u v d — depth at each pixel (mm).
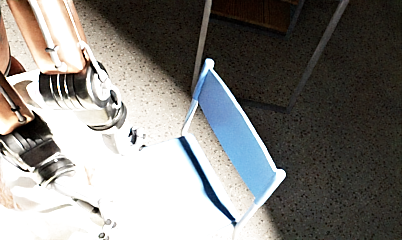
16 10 423
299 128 1885
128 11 1954
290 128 1867
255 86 1946
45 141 650
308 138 1868
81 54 483
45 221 718
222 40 2054
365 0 2736
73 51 468
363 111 2096
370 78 2272
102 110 550
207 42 2010
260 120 1836
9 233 688
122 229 753
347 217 1690
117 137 624
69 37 459
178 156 1172
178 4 2100
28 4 419
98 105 510
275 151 1763
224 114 1011
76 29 474
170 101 1732
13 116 597
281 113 1902
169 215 797
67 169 638
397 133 2085
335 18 1425
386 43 2524
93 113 554
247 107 1854
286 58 2136
